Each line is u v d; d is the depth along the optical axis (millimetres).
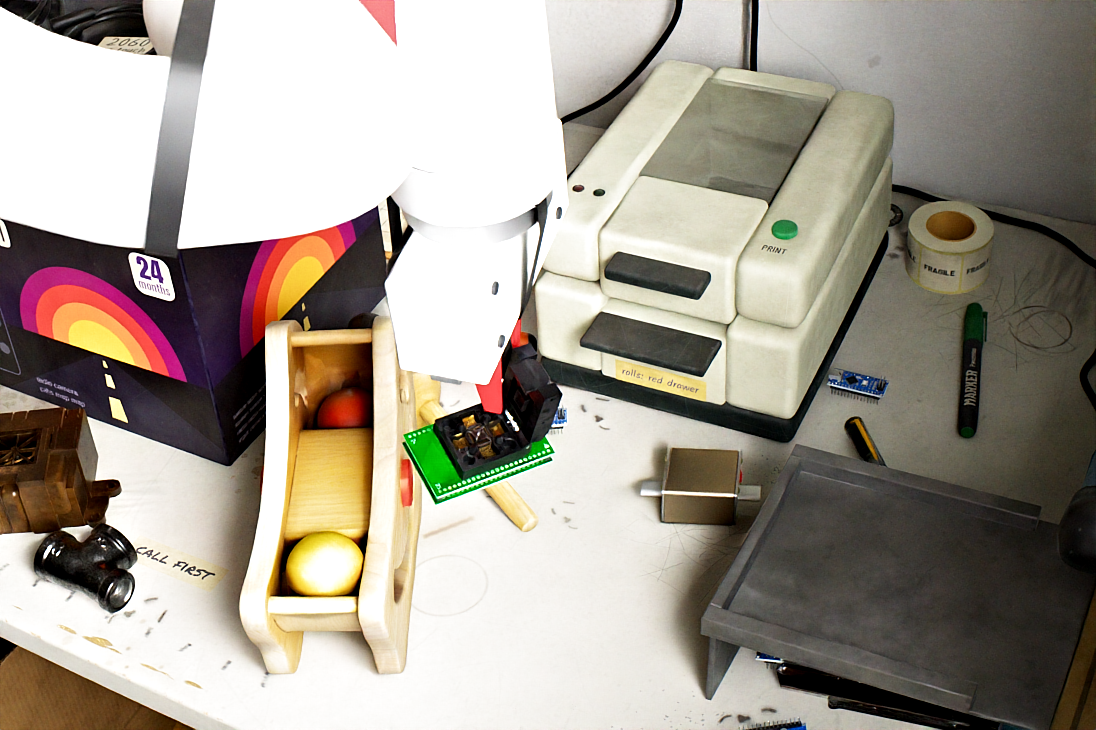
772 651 804
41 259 1155
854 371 1075
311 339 999
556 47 1433
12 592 1084
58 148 519
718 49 1321
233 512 1108
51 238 1133
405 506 979
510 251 664
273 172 531
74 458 1126
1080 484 921
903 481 869
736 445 1045
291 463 981
